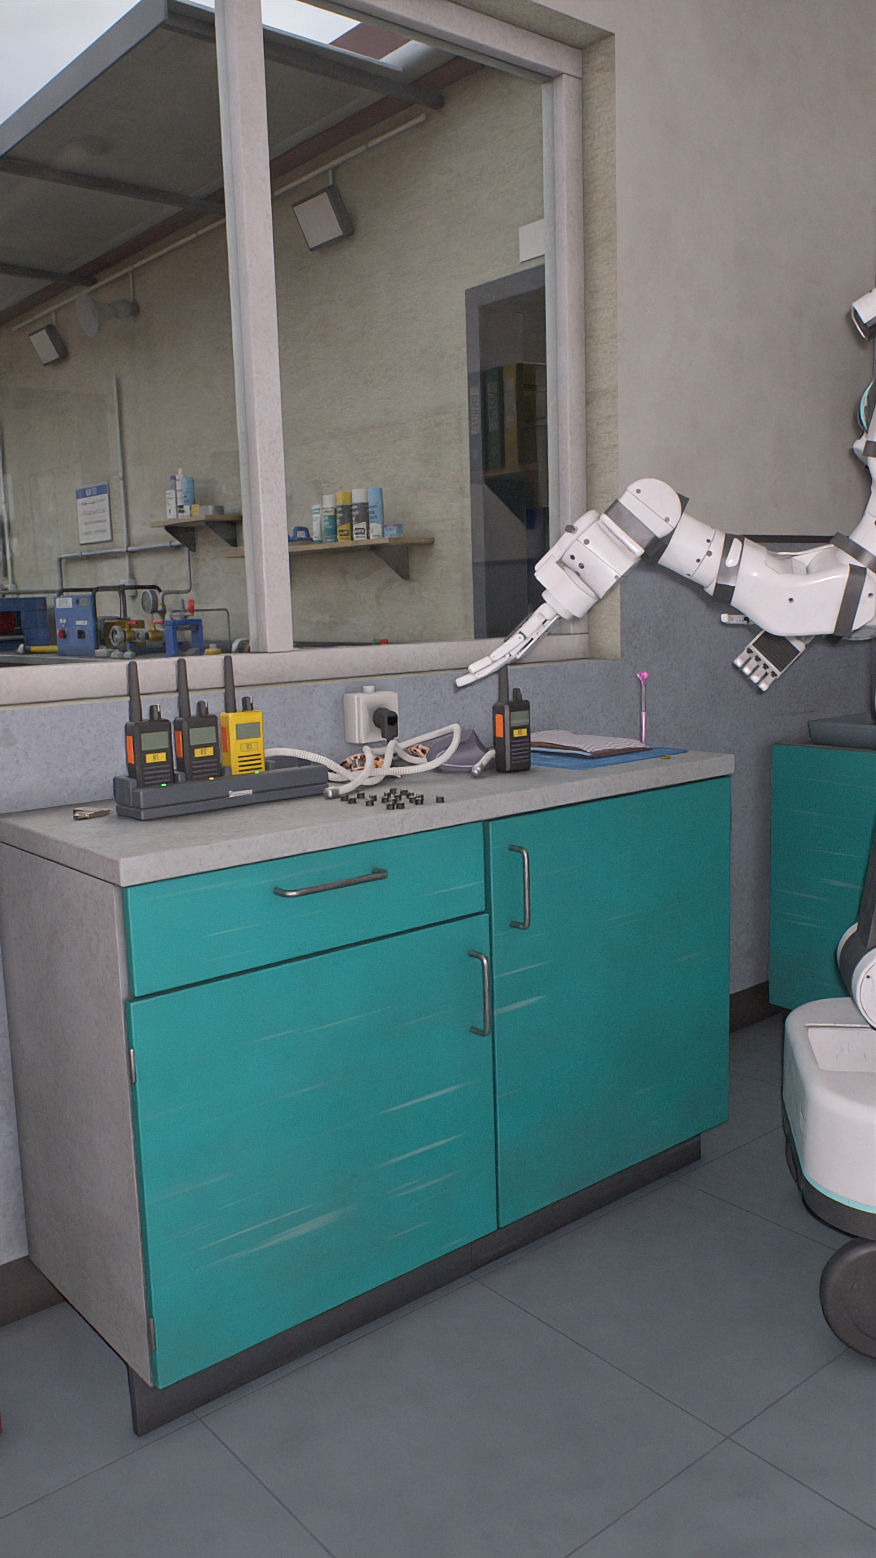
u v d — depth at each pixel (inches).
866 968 69.97
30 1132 70.70
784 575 63.16
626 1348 69.63
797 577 62.89
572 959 77.07
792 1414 63.65
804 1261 78.03
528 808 72.89
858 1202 66.41
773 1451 60.97
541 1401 65.29
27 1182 72.23
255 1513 57.90
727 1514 56.91
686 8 100.27
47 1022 66.27
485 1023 70.82
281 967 62.93
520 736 79.83
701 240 104.33
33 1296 74.75
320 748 84.32
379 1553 55.23
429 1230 71.51
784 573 63.84
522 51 94.11
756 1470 59.69
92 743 73.62
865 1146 65.74
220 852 59.66
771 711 117.57
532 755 87.30
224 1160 61.88
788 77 109.61
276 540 84.56
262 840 61.13
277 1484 59.75
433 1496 58.63
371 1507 58.05
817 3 111.20
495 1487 59.10
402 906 67.71
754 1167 90.89
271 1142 63.64
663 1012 83.51
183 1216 60.67
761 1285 75.50
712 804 84.67
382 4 85.59
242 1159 62.58
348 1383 67.29
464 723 92.55
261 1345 67.89
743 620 85.63
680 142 101.42
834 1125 67.04
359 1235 68.11
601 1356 68.97
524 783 75.09
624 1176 86.87
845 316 118.89
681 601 107.36
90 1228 65.07
